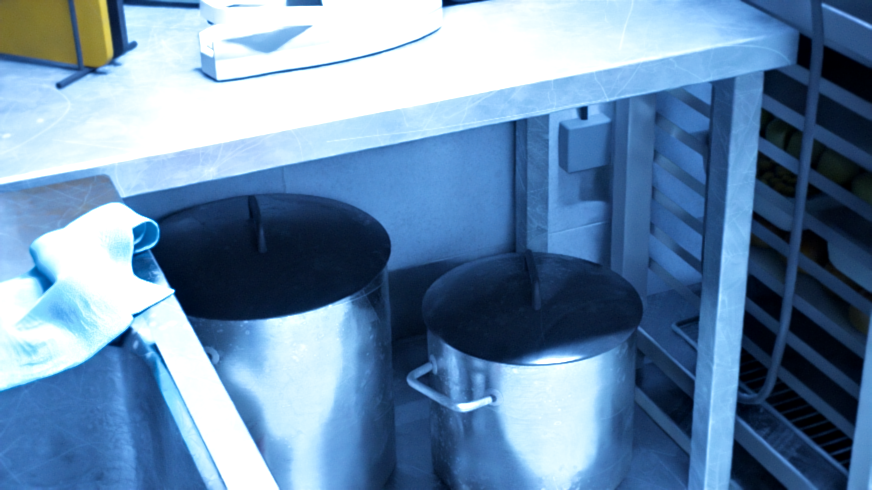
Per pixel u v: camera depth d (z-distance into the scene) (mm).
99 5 1485
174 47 1597
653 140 2187
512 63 1525
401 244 2253
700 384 1840
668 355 2206
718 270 1740
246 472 903
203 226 1880
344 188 2169
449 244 2290
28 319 1039
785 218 1964
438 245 2283
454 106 1457
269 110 1428
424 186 2225
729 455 1880
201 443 939
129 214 1156
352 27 1528
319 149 1415
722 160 1680
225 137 1372
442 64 1528
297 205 1937
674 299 2351
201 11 1488
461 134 2211
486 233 2310
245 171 1393
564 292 1872
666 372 2221
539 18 1651
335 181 2157
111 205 1162
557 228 2364
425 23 1594
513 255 2001
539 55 1545
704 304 1788
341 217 1908
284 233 1843
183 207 2074
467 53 1556
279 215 1893
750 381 2120
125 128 1397
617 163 2214
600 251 2421
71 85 1503
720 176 1691
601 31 1607
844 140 1760
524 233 2263
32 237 1198
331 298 1742
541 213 2251
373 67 1526
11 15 1542
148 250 1171
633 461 1991
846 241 1799
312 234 1848
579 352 1783
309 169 2131
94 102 1459
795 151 1931
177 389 995
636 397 2336
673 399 2294
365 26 1536
